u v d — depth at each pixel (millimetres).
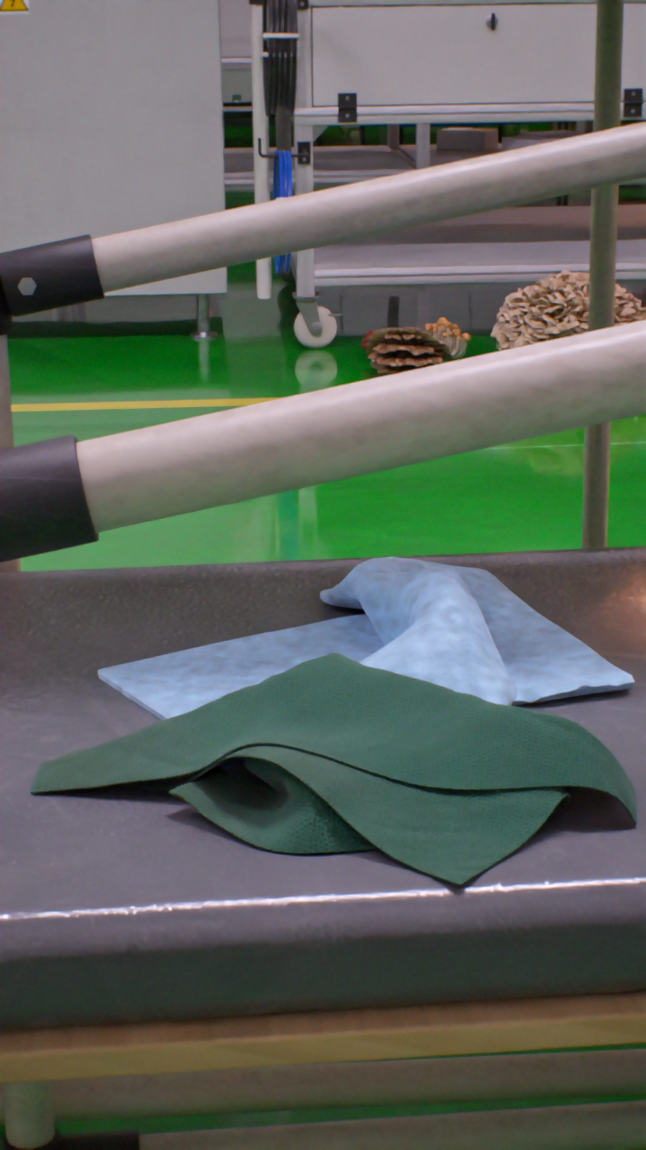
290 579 1002
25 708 833
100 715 824
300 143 4507
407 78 4487
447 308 5184
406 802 714
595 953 670
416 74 4486
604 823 715
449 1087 1242
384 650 814
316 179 6514
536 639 899
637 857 688
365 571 902
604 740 791
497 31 4470
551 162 1009
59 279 998
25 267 997
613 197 2045
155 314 5148
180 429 578
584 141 1013
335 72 4473
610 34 1995
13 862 690
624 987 679
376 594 878
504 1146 1178
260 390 4223
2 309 1005
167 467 574
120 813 729
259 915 660
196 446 574
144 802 738
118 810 731
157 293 4722
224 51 6375
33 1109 1139
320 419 576
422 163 6528
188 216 4673
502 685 796
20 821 723
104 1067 662
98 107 4585
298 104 4487
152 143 4618
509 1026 673
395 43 4463
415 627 819
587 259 4638
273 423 576
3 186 4624
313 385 4266
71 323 5034
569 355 580
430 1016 677
